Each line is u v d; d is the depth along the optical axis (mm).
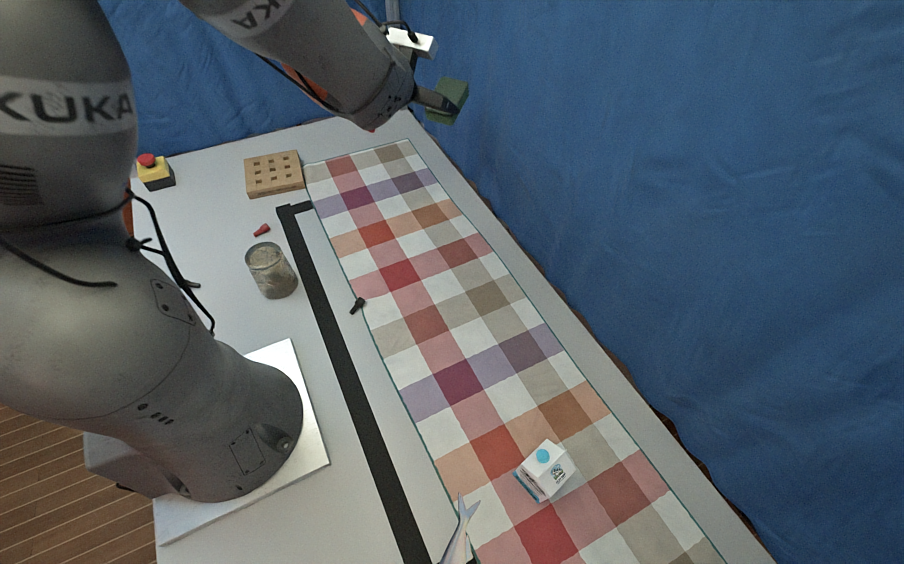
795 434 508
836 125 364
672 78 486
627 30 516
